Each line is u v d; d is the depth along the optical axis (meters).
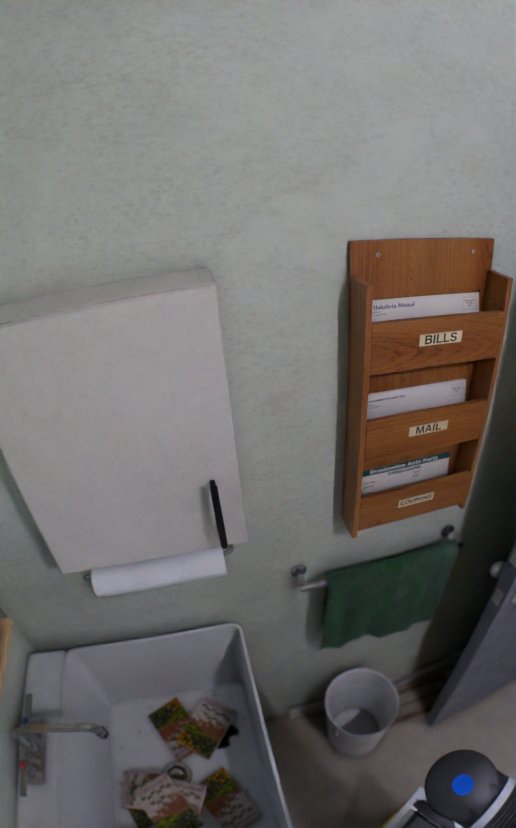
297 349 0.776
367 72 0.543
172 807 0.858
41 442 0.604
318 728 1.568
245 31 0.479
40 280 0.607
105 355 0.562
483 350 0.777
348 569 1.069
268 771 0.925
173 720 1.126
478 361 0.852
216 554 0.876
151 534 0.745
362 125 0.589
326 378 0.822
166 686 1.192
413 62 0.542
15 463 0.610
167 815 0.840
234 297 0.700
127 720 1.140
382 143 0.611
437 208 0.688
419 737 1.485
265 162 0.595
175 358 0.589
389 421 0.812
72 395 0.579
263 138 0.575
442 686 1.661
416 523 1.119
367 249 0.692
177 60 0.485
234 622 1.169
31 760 0.752
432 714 1.476
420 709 1.589
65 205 0.560
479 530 1.220
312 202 0.643
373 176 0.638
